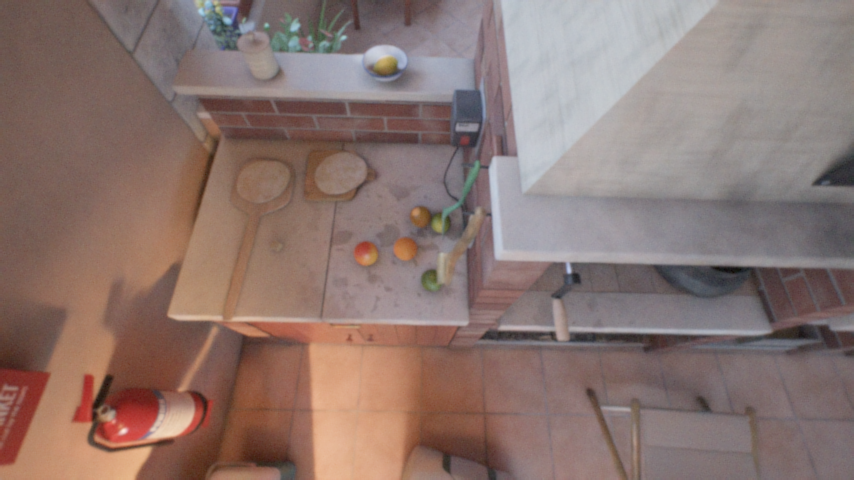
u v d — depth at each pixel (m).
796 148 0.567
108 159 1.121
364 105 1.322
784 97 0.512
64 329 0.994
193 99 1.508
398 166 1.464
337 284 1.259
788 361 2.044
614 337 1.950
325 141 1.506
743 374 2.011
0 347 0.841
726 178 0.606
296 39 1.872
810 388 1.989
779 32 0.456
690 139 0.557
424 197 1.408
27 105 0.886
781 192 0.625
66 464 1.009
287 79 1.205
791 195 0.629
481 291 1.019
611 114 0.531
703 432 1.561
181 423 1.236
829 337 1.850
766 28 0.453
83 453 1.060
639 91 0.507
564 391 1.954
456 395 1.934
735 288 1.315
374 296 1.245
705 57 0.476
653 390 1.966
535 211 0.619
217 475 1.480
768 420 1.919
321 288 1.252
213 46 1.643
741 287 1.373
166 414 1.151
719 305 1.342
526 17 0.745
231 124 1.423
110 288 1.140
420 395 1.930
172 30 1.371
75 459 1.036
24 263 0.888
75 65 1.006
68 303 1.003
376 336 1.730
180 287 1.242
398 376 1.966
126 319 1.206
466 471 1.618
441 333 1.631
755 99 0.514
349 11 3.589
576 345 2.042
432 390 1.941
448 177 1.448
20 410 0.833
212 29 1.925
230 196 1.379
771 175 0.601
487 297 1.078
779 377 2.008
